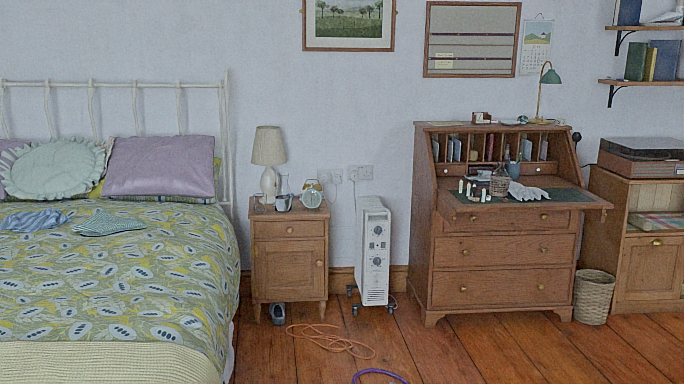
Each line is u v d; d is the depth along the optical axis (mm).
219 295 2141
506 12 3381
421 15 3345
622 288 3450
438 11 3336
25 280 1967
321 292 3283
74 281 1990
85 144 3115
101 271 2074
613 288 3326
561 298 3362
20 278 1975
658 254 3422
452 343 3148
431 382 2806
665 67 3453
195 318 1847
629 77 3474
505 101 3527
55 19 3137
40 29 3141
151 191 2896
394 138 3506
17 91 3205
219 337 1961
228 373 2698
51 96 3230
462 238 3200
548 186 3211
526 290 3324
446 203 2964
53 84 3096
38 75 3196
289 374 2850
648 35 3525
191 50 3251
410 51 3388
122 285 1992
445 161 3367
